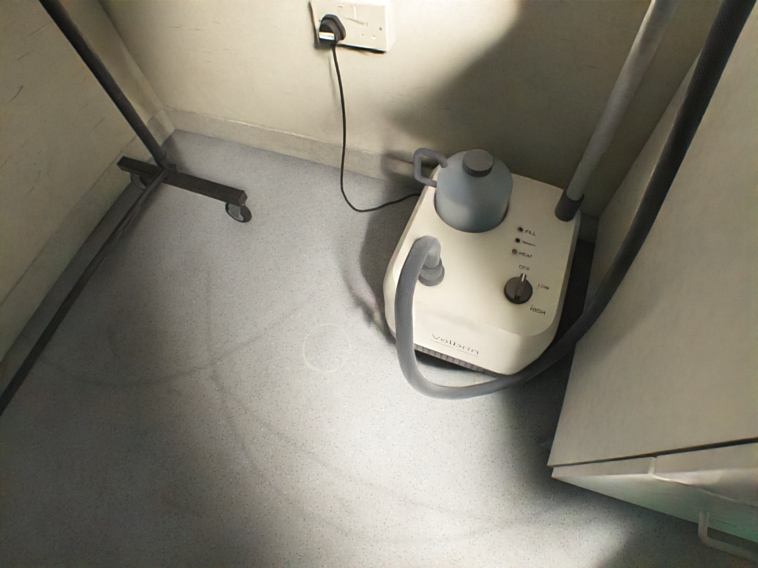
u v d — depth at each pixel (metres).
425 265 0.619
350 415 0.786
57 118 0.828
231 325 0.881
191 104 1.065
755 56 0.333
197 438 0.769
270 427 0.779
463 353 0.718
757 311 0.251
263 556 0.668
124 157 0.983
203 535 0.684
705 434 0.266
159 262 0.965
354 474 0.735
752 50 0.341
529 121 0.728
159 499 0.713
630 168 0.709
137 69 0.988
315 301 0.901
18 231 0.823
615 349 0.522
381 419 0.781
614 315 0.571
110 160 1.014
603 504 0.687
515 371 0.722
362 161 1.015
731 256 0.305
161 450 0.758
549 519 0.683
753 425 0.220
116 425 0.781
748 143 0.317
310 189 1.048
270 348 0.854
